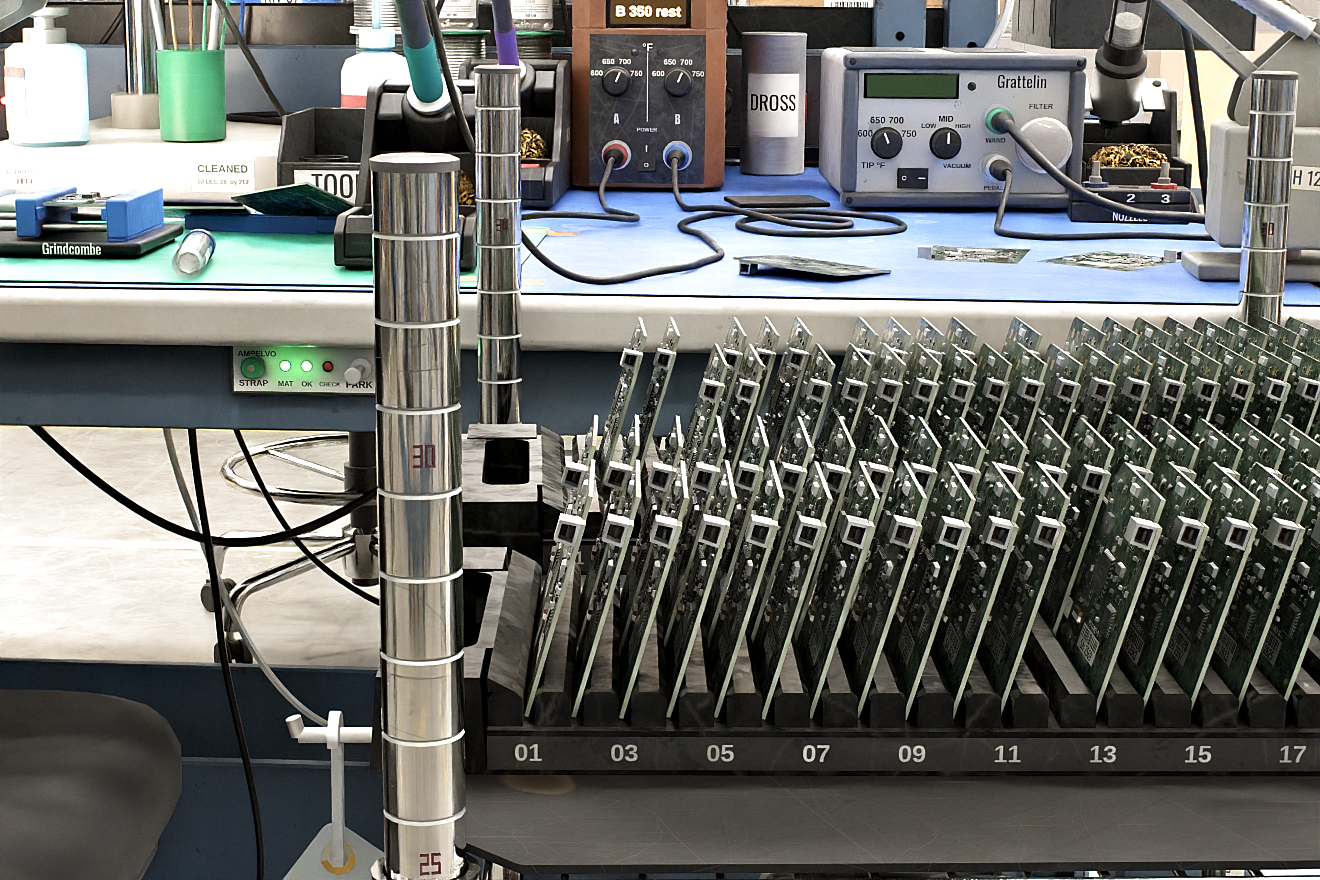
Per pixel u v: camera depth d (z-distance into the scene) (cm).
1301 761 75.2
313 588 382.3
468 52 191.4
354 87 182.5
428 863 66.6
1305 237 133.9
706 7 183.7
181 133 179.7
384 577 65.3
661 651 79.9
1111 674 77.2
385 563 65.1
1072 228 163.8
